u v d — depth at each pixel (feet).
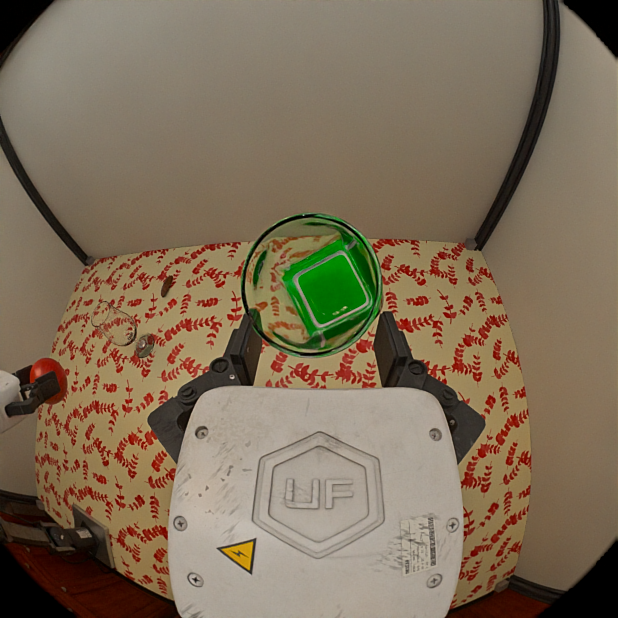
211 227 2.130
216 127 1.309
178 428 0.300
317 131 1.365
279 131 1.367
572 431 0.712
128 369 1.664
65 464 1.111
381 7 0.567
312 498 0.178
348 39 0.797
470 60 0.722
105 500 1.019
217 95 1.105
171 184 1.682
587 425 0.593
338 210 1.954
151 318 1.915
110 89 0.842
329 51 0.878
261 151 1.498
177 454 0.265
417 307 1.812
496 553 0.642
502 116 0.983
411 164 1.514
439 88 0.971
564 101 0.497
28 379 0.581
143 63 0.769
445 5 0.425
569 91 0.394
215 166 1.583
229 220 2.063
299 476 0.201
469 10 0.385
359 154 1.497
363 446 0.223
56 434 1.260
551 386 1.043
